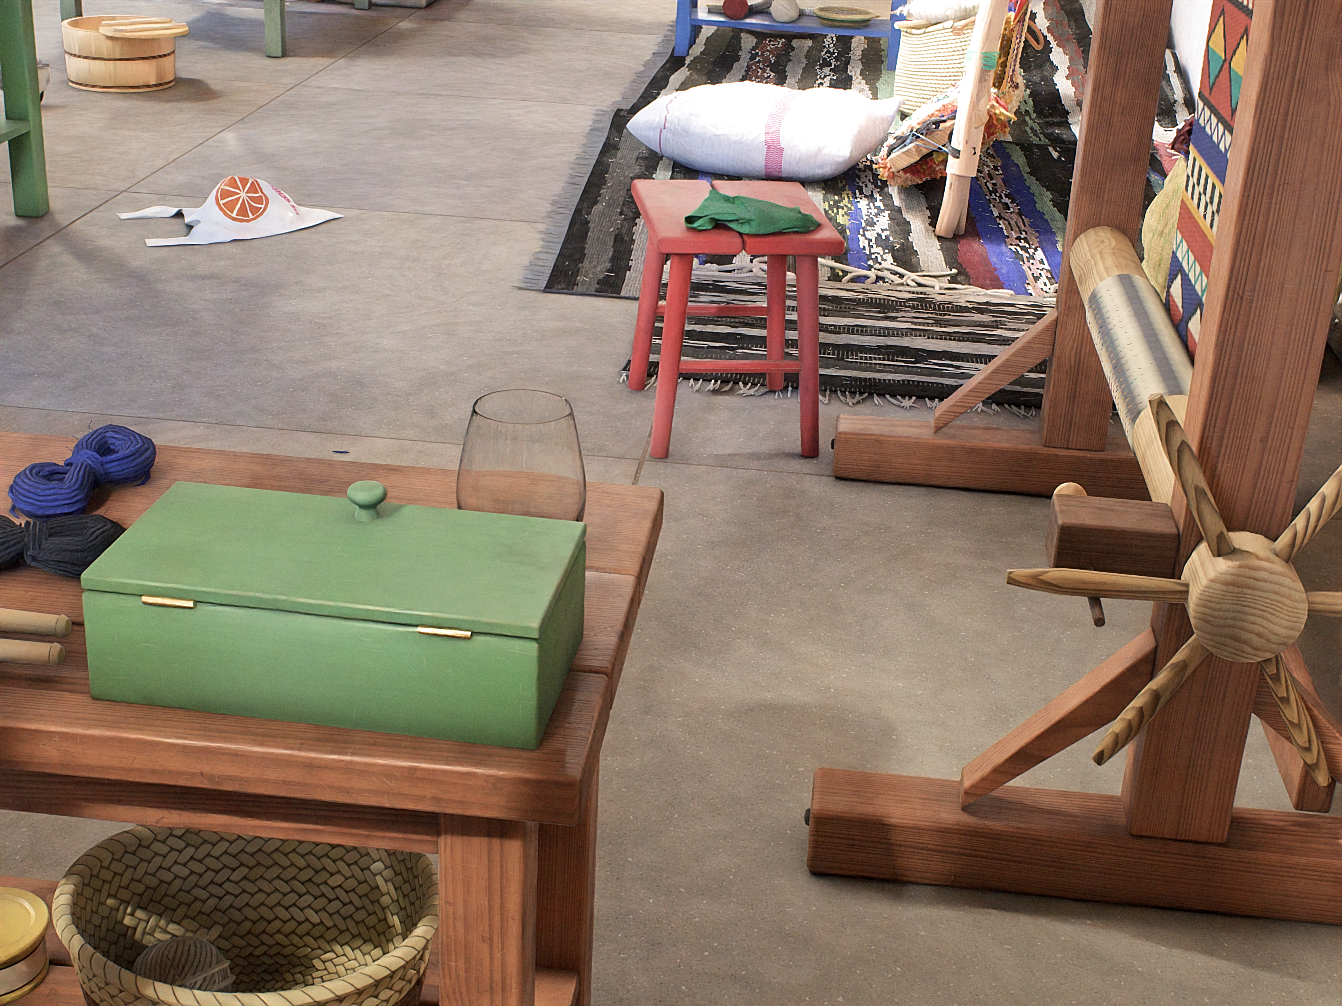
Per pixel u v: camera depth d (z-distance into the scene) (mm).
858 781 1758
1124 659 1655
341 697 974
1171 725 1643
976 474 2627
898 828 1706
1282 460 1535
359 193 4057
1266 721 1649
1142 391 1888
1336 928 1704
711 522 2494
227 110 4797
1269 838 1701
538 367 3046
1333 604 1502
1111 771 1944
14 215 3749
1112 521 1586
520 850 1011
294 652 967
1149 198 4374
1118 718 1574
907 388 3023
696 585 2311
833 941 1648
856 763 1934
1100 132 2427
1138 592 1514
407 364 3027
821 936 1654
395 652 959
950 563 2410
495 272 3544
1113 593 1517
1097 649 2204
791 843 1790
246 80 5184
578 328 3249
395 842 1026
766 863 1756
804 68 5781
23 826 1749
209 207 3746
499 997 1052
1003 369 2584
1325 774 1567
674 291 2615
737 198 2699
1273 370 1506
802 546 2437
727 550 2413
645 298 2868
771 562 2385
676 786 1875
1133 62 2388
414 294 3386
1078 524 1578
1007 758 1691
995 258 3800
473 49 5830
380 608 950
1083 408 2579
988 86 3867
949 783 1763
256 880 1351
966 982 1604
